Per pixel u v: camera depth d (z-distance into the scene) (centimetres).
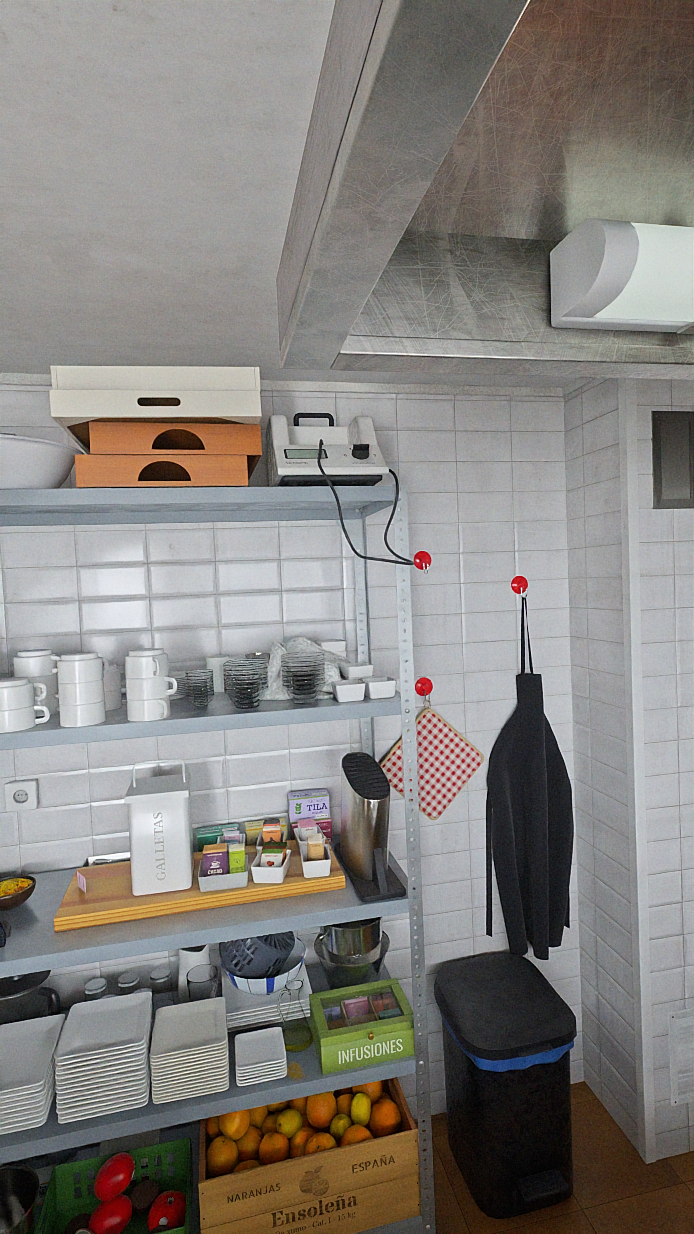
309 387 204.3
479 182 55.9
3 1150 147.4
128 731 150.0
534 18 48.5
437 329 58.6
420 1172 169.1
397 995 179.3
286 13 73.1
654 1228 183.4
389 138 28.7
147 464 146.5
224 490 152.8
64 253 122.0
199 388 140.8
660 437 195.1
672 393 196.1
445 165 54.5
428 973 221.6
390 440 212.2
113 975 199.3
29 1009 177.7
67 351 171.1
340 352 55.2
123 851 198.6
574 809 231.4
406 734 164.2
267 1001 184.4
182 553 199.3
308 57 79.2
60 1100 151.1
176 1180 183.5
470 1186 194.3
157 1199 171.9
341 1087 164.0
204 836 194.4
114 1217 167.5
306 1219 165.0
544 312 60.7
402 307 57.8
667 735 199.7
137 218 111.5
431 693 218.2
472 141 53.6
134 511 191.4
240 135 92.2
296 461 155.7
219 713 157.0
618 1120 216.4
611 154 56.2
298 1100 187.6
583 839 228.0
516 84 51.3
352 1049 165.5
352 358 56.5
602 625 209.8
